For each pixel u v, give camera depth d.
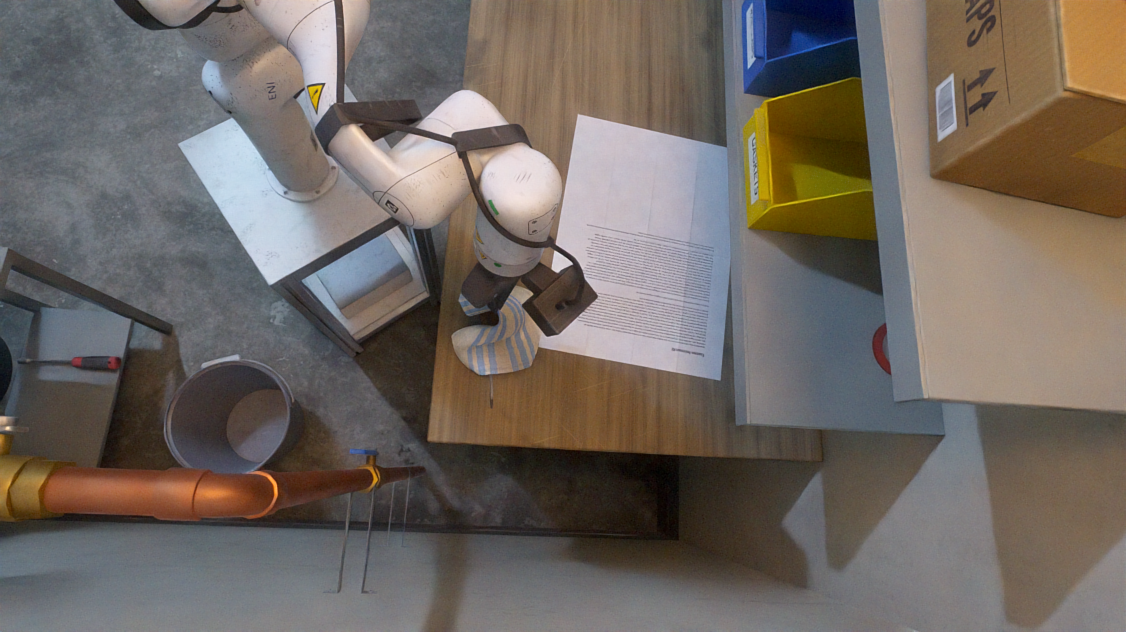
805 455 0.919
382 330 1.749
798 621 0.729
